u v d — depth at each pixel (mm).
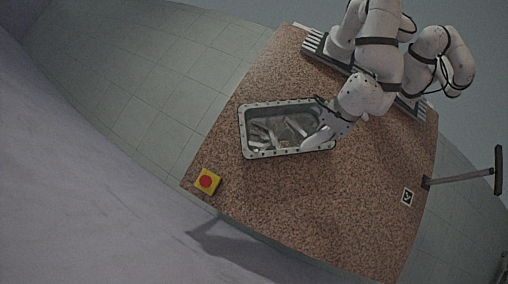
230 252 779
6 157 206
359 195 656
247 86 750
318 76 770
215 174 614
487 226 1289
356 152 695
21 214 164
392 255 596
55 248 189
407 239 610
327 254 605
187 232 730
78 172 515
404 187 663
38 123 513
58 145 543
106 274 241
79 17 2001
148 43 1754
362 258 598
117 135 1501
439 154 1518
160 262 407
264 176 668
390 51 315
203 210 1306
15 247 107
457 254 1241
